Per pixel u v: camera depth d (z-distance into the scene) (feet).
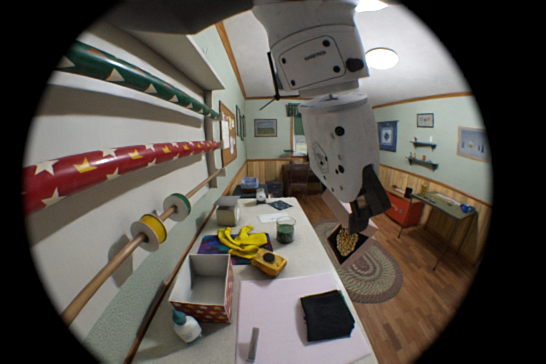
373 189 0.380
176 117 1.498
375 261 4.585
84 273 0.411
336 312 0.924
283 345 0.750
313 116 0.449
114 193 0.732
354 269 4.474
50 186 0.200
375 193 0.375
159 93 0.815
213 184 2.751
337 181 0.474
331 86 0.332
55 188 0.221
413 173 6.685
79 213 0.459
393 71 3.712
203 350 0.690
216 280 1.397
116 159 0.512
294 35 0.250
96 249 0.537
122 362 0.370
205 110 1.695
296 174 9.902
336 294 1.082
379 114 9.224
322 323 0.854
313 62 0.281
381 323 2.292
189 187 1.914
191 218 2.144
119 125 0.730
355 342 0.644
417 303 2.291
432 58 1.745
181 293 1.029
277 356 0.667
